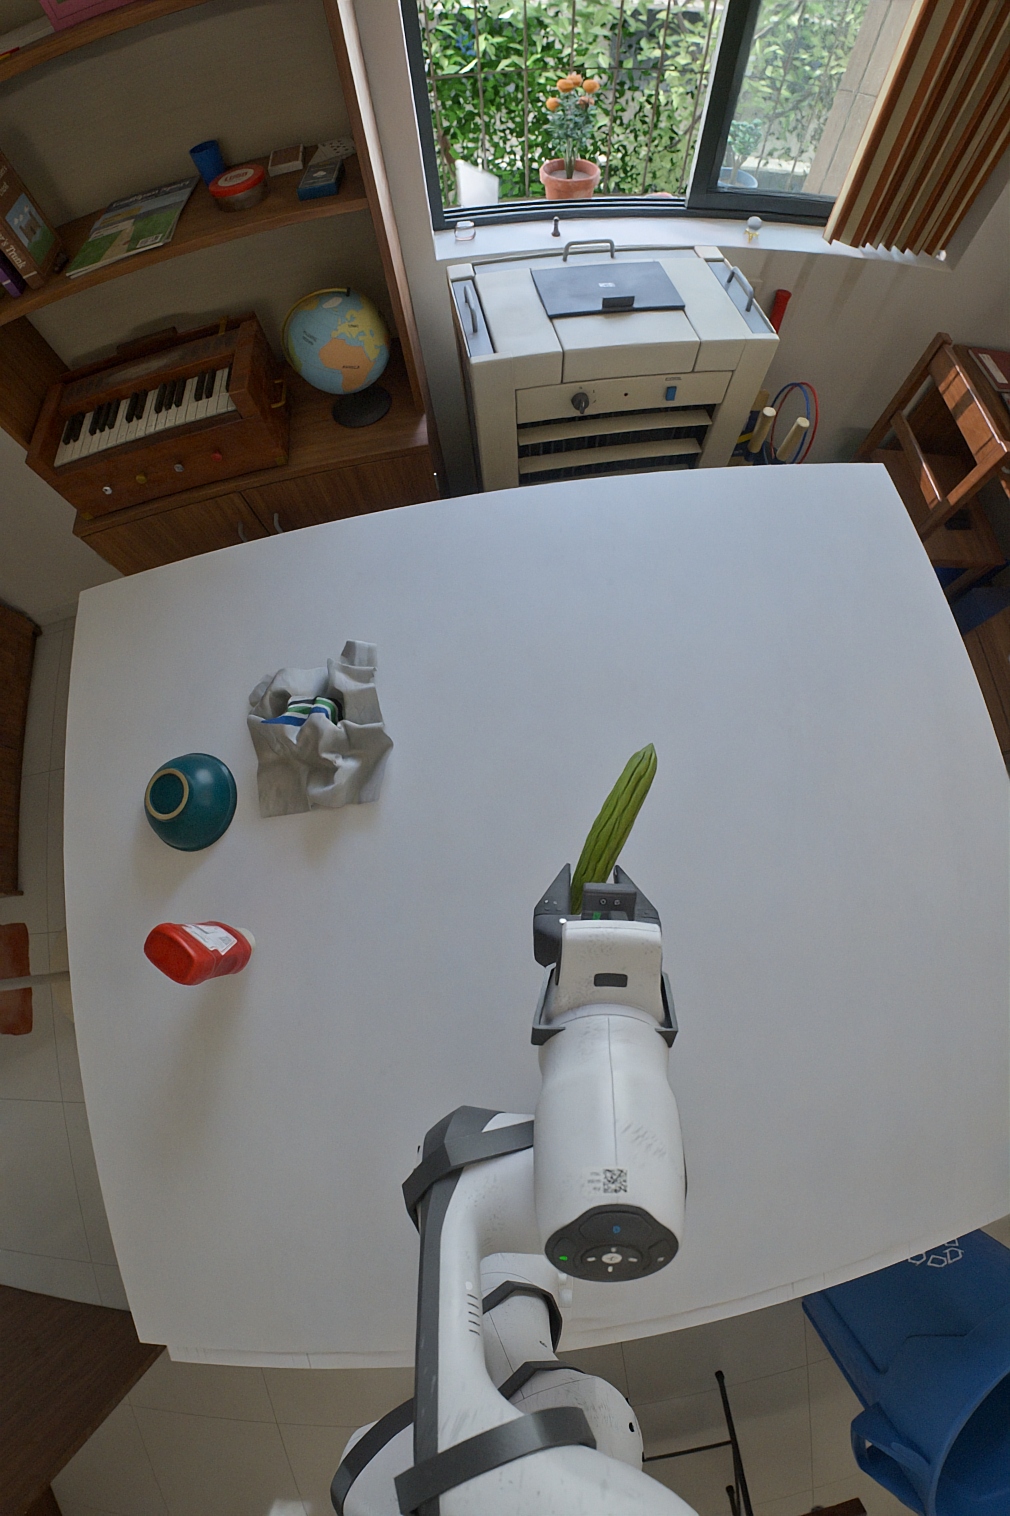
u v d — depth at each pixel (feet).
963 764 2.433
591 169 3.225
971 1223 1.972
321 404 3.394
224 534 3.722
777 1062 2.177
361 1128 2.150
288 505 3.587
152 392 2.825
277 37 1.543
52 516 4.375
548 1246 0.759
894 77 1.837
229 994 2.272
